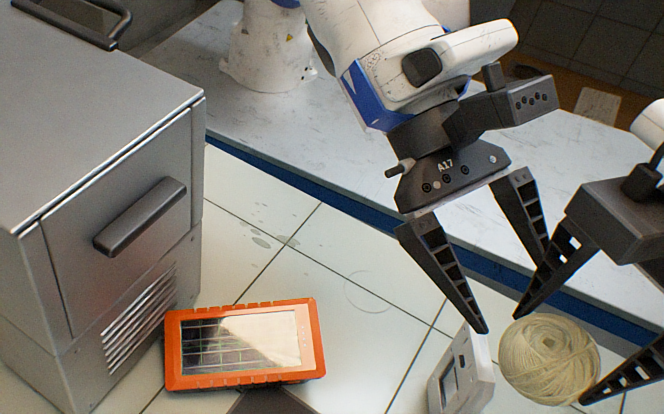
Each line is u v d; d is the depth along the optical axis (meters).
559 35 2.326
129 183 0.432
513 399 0.605
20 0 0.545
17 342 0.507
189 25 1.198
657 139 0.287
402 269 0.721
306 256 0.729
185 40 1.154
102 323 0.497
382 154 0.931
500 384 0.616
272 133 0.956
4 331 0.513
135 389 0.593
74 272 0.424
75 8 2.442
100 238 0.420
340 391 0.602
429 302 0.687
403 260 0.731
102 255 0.446
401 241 0.420
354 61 0.427
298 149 0.930
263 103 1.015
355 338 0.648
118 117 0.434
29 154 0.400
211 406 0.584
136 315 0.547
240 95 1.029
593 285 0.761
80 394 0.524
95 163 0.397
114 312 0.507
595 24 2.228
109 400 0.583
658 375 0.346
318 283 0.699
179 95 0.458
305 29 1.012
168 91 0.461
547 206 0.863
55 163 0.395
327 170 0.897
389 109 0.418
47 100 0.445
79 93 0.454
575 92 2.234
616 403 0.607
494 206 0.858
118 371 0.571
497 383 0.617
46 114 0.433
